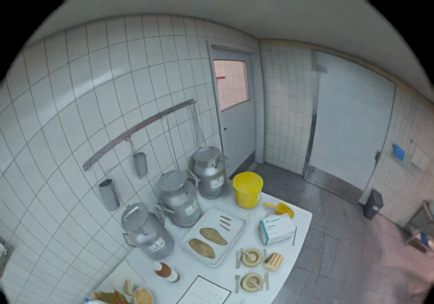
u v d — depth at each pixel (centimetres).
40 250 24.6
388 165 91.0
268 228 85.0
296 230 89.9
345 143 141.5
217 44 85.8
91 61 27.7
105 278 76.4
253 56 146.8
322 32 38.9
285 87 163.1
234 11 43.2
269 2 23.1
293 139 213.5
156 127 86.3
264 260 78.5
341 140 144.5
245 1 26.9
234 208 112.1
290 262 74.7
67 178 45.0
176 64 72.6
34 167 22.4
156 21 36.9
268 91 185.4
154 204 107.7
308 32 52.3
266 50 132.2
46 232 31.7
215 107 123.0
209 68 95.9
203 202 120.2
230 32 85.6
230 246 88.2
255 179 104.0
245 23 67.9
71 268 47.1
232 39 93.5
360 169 138.7
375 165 107.0
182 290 71.0
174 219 100.5
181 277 77.7
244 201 103.7
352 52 42.2
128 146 75.0
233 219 104.9
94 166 59.6
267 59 144.2
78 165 49.9
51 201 36.1
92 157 56.4
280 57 129.7
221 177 110.1
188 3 27.7
